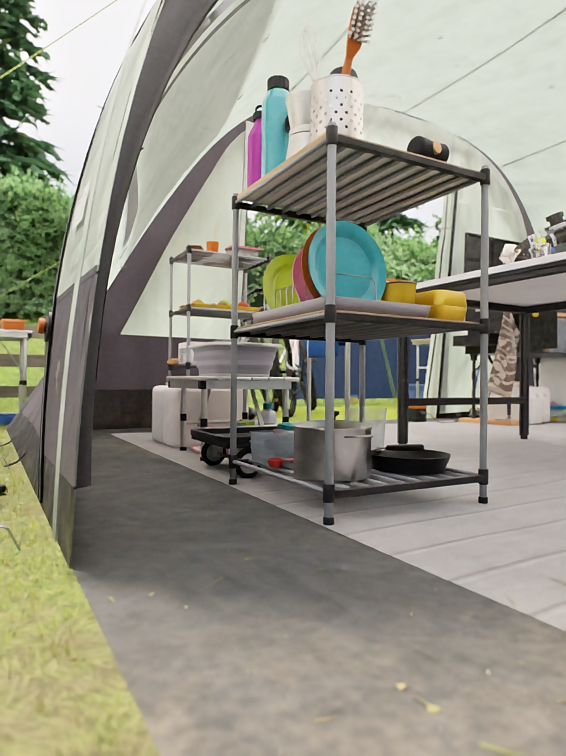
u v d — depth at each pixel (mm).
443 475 1275
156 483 1510
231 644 589
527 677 529
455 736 439
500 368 3684
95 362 1247
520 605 698
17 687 504
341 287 1215
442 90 3629
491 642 600
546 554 907
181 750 419
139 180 1835
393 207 1519
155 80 1297
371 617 660
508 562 866
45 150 13919
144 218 2435
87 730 443
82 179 1222
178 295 3308
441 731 445
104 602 698
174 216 3244
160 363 3300
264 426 1947
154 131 1760
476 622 649
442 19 2888
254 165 1452
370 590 746
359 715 466
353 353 7251
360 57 3135
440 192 1428
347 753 418
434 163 1216
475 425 3710
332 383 1083
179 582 769
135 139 1279
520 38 3089
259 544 953
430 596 727
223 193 3375
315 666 545
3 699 485
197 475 1644
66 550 857
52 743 427
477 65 3347
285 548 931
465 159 4283
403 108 3902
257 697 491
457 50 3200
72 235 1145
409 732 444
